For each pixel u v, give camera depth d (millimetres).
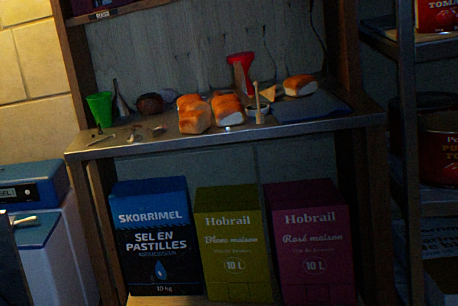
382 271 1227
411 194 1134
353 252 1516
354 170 1345
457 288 1214
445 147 1123
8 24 1825
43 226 1633
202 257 1550
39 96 1881
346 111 1141
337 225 1358
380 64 1448
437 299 1259
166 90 1603
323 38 1465
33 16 1780
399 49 1052
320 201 1382
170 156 1777
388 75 1450
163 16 1606
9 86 1913
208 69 1613
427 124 1180
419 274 1188
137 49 1673
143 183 1654
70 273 1713
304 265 1427
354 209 1415
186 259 1603
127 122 1541
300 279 1445
